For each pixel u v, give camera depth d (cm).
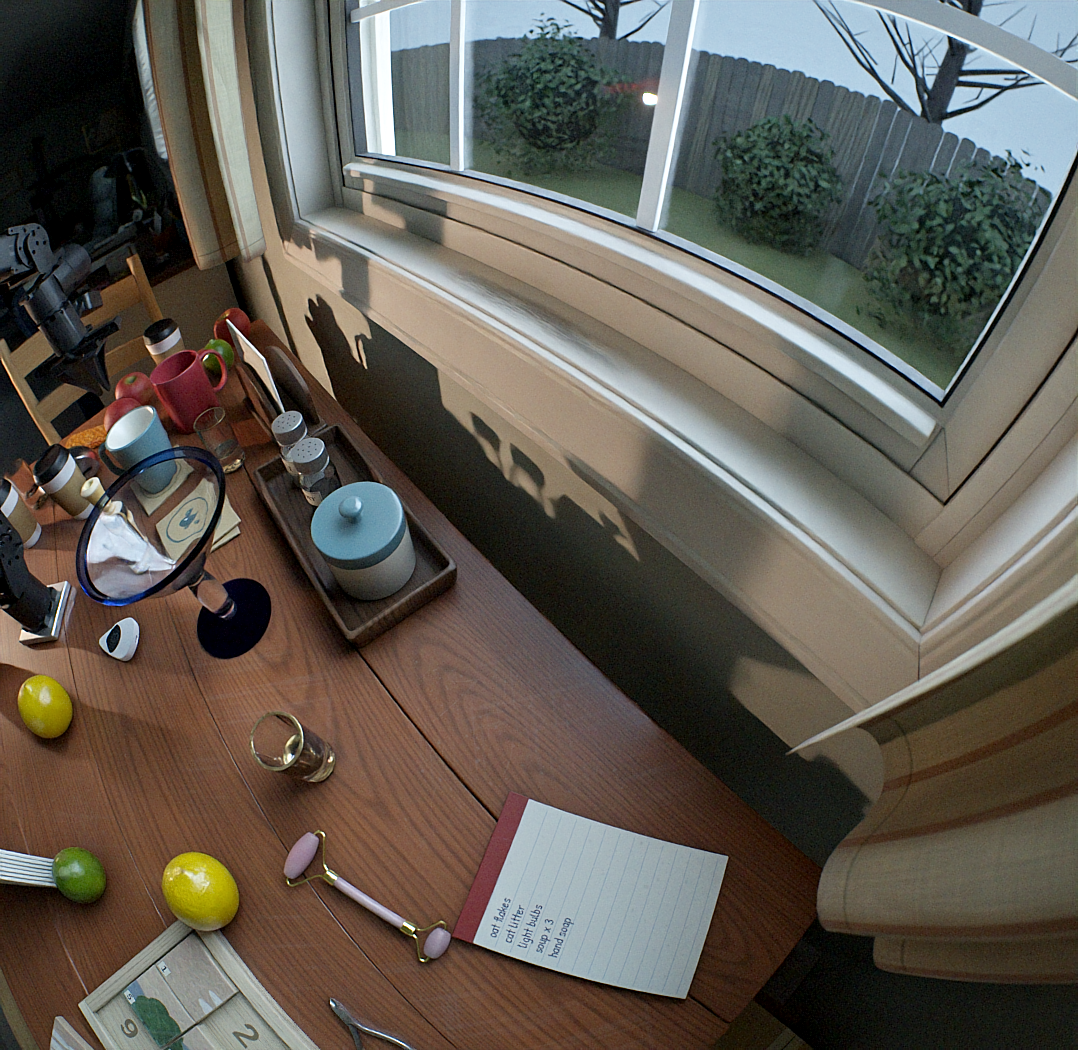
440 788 35.4
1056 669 12.0
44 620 35.2
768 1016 41.1
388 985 25.3
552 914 29.6
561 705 40.4
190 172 40.5
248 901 27.1
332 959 25.8
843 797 38.3
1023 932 6.7
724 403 33.5
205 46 26.4
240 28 35.0
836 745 35.5
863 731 32.0
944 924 9.9
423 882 30.7
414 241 48.4
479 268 43.9
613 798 36.0
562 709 40.2
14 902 17.9
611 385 33.4
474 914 29.1
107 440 41.6
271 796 32.8
